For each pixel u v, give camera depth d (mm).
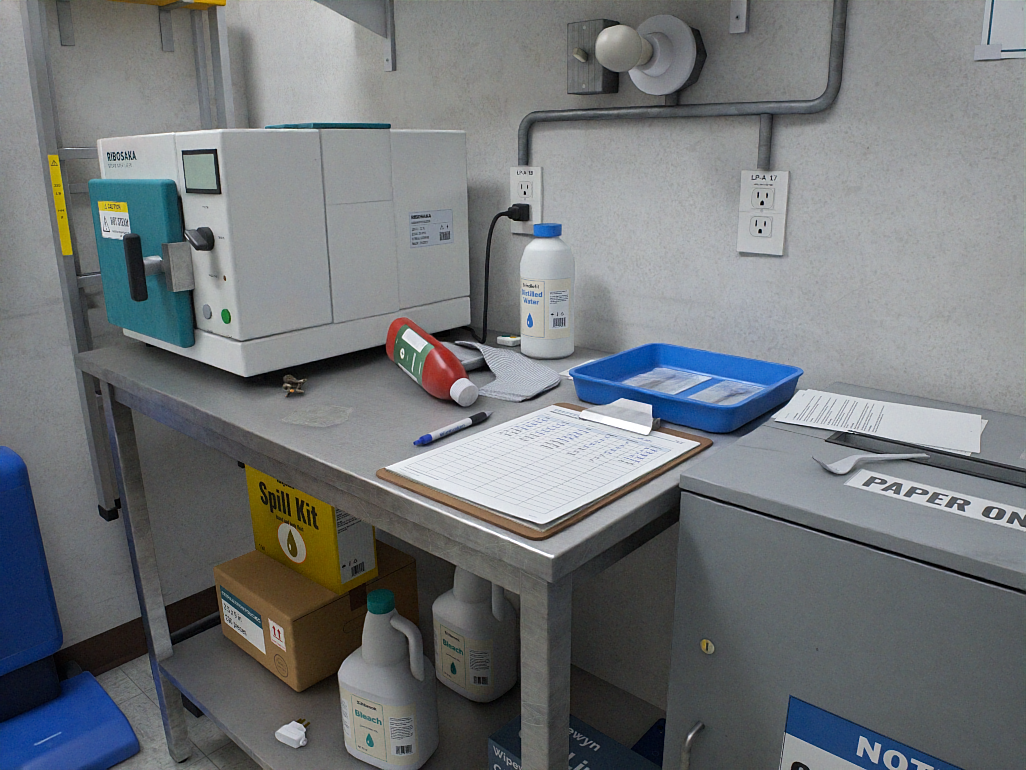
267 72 1812
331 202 1165
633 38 999
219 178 1038
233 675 1470
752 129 1078
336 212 1175
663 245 1216
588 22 1161
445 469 820
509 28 1317
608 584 1454
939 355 981
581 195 1298
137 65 1687
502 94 1360
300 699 1406
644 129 1191
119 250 1253
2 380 1606
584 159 1277
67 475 1744
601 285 1312
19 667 1560
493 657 1368
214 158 1032
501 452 864
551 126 1306
